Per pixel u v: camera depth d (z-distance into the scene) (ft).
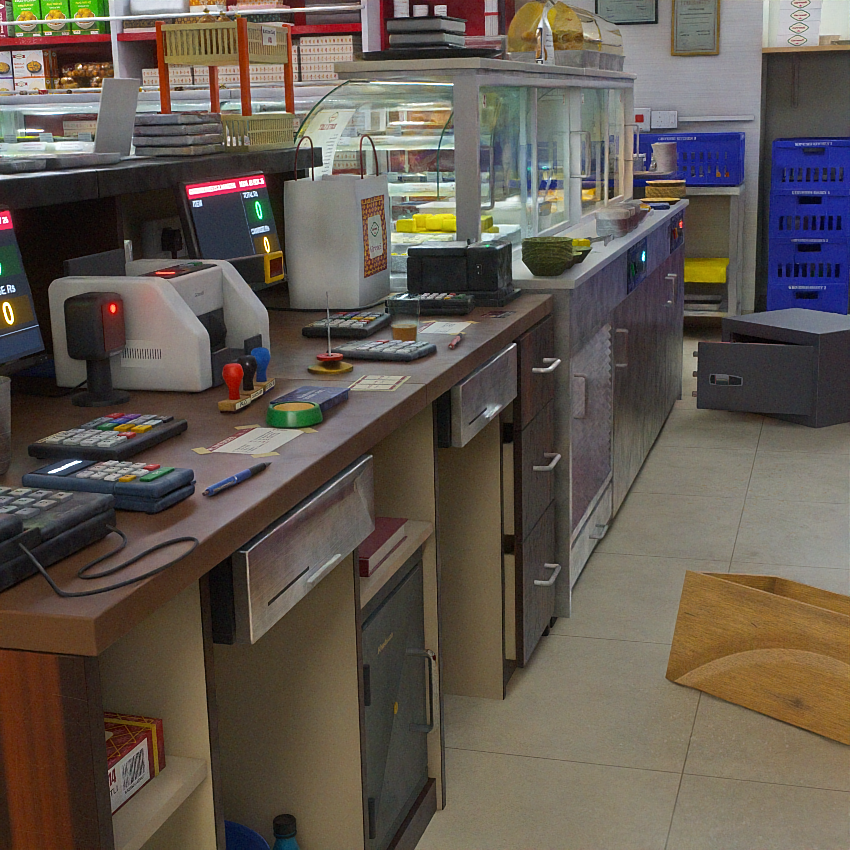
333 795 6.391
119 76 24.260
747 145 22.880
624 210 12.510
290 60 9.789
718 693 9.078
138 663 4.721
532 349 8.996
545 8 13.759
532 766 8.238
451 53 9.737
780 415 16.833
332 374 6.999
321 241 9.220
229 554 4.551
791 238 22.708
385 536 6.811
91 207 7.509
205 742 4.718
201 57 9.051
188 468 5.233
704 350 16.709
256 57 9.190
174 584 4.169
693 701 9.070
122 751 4.412
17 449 5.595
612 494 12.192
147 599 4.004
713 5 22.509
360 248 9.155
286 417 5.838
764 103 23.937
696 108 22.973
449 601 9.106
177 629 4.646
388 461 7.359
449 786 8.021
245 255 8.431
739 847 7.294
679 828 7.498
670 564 11.746
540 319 9.312
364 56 9.975
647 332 14.019
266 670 6.339
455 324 8.479
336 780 6.368
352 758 6.318
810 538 12.343
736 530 12.622
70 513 4.202
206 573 4.621
